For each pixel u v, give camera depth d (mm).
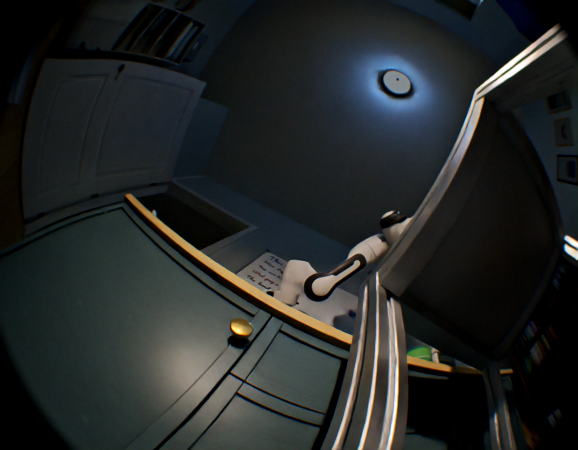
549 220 156
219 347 261
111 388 74
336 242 2317
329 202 2287
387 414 87
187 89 1474
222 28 1934
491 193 219
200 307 316
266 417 176
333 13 1679
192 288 345
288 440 144
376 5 1430
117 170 1188
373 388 103
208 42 1977
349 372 148
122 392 85
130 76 765
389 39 1631
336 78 1970
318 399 231
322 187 2275
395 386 111
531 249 193
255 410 182
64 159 492
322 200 2302
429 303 278
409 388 274
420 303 282
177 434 81
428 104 1756
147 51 1015
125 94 846
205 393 171
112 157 1069
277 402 202
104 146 924
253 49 2097
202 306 320
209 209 1875
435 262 266
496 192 215
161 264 353
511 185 200
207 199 1919
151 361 171
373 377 114
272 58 2078
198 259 392
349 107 2017
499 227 222
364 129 2032
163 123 1458
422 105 1782
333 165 2197
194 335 258
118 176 1226
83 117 523
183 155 2088
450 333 240
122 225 373
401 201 2082
